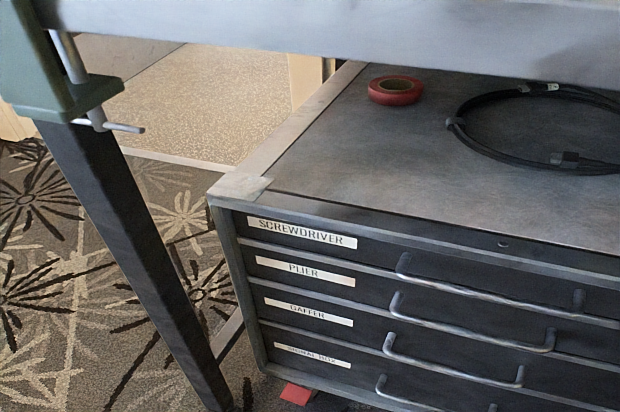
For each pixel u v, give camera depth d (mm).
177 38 214
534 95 617
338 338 652
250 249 556
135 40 1971
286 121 592
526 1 155
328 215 450
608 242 411
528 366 546
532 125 567
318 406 878
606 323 442
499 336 519
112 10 214
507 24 163
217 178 1446
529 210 447
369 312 573
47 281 1139
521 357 536
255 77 2003
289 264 551
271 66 2086
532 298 453
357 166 512
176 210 1332
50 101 260
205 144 1601
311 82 1059
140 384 922
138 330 1022
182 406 884
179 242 1230
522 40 166
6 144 1641
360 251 487
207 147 1586
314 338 677
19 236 1267
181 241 1233
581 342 479
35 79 250
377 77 684
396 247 463
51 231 1279
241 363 952
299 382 779
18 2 217
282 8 187
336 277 539
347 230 442
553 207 450
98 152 395
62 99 259
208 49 2262
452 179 489
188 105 1823
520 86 609
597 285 383
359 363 689
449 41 175
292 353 743
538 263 398
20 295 1106
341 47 191
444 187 479
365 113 603
